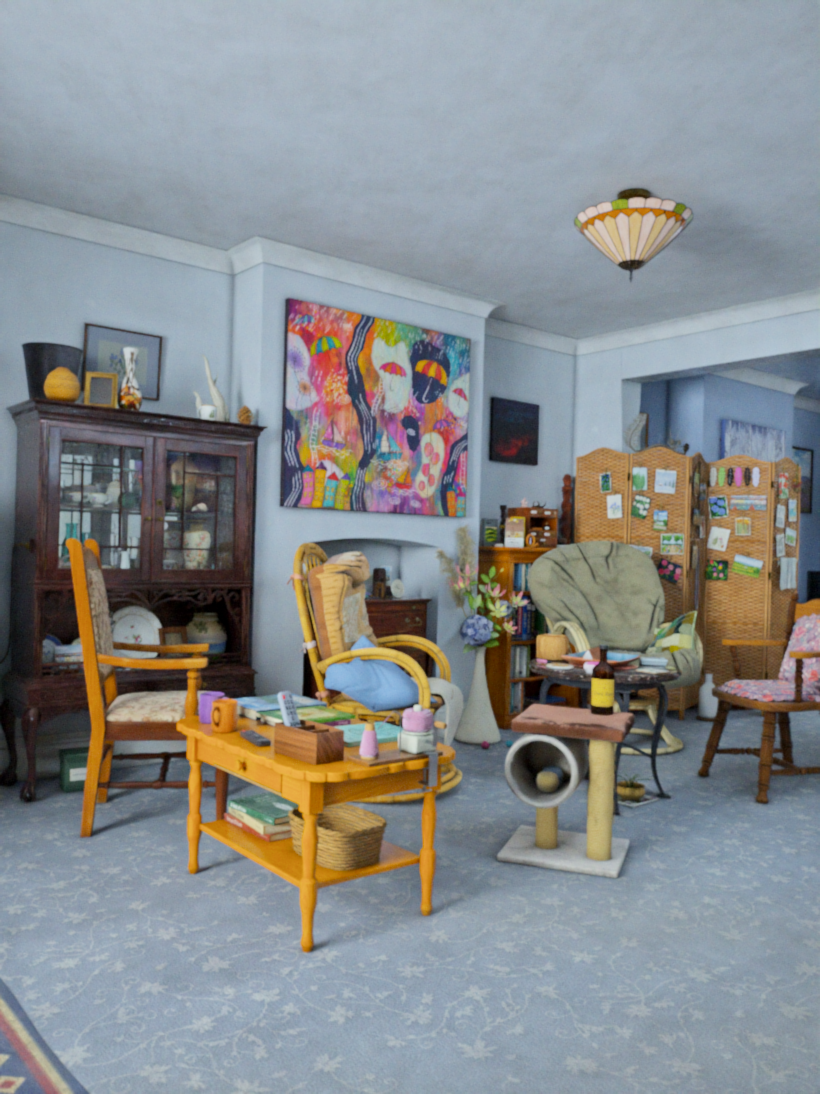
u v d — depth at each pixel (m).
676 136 3.176
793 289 4.939
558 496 6.266
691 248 4.328
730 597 6.289
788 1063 1.952
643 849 3.343
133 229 4.255
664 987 2.280
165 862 3.066
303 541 4.618
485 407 5.813
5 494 3.994
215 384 4.395
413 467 5.013
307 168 3.534
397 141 3.277
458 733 5.132
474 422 5.348
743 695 4.195
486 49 2.659
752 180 3.528
